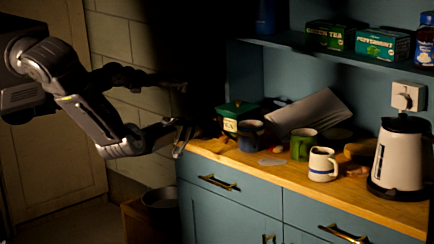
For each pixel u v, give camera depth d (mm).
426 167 1962
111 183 3773
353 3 2268
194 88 3007
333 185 2088
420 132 1918
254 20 2429
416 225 1861
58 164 3565
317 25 2247
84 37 3426
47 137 3479
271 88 2660
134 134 1852
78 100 1721
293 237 2229
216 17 2762
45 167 3524
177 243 3436
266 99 2699
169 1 2929
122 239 3492
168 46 3034
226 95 2597
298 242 2221
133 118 3413
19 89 1765
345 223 2048
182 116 3133
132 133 1849
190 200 2559
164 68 3106
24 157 3435
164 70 3111
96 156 3681
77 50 3424
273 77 2633
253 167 2223
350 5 2278
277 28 2443
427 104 2201
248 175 2281
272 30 2427
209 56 2870
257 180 2258
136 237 3281
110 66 2233
